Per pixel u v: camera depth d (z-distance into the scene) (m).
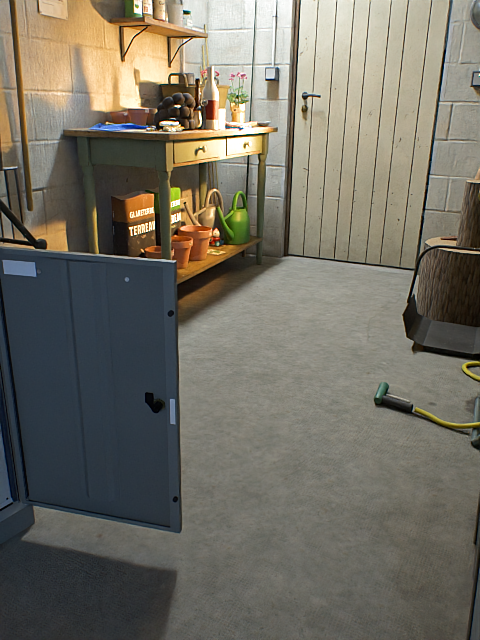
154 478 1.262
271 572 1.259
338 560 1.296
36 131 2.426
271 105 3.602
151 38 3.074
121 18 2.706
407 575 1.258
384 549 1.331
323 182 3.701
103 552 1.306
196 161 2.733
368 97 3.431
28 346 1.224
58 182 2.594
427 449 1.728
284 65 3.492
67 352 1.205
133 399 1.205
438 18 3.159
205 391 2.053
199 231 3.158
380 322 2.754
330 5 3.358
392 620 1.146
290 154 3.704
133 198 2.791
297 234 3.883
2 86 2.229
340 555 1.310
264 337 2.546
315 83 3.529
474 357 2.382
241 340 2.508
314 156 3.672
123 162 2.555
